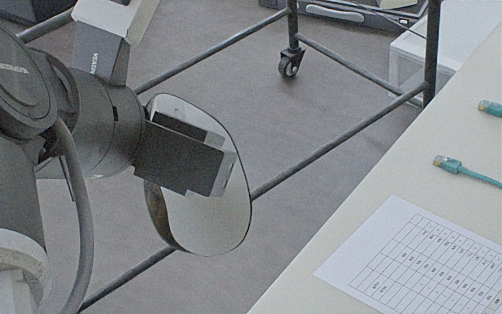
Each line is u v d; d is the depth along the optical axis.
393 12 2.751
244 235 0.625
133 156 0.512
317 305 0.946
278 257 2.122
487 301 0.934
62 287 2.099
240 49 2.760
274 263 2.109
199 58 2.364
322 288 0.963
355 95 2.555
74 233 2.226
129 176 2.367
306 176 2.321
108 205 2.292
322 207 2.235
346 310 0.939
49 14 2.909
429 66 2.187
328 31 2.799
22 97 0.390
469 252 0.986
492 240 0.997
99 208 2.286
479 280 0.956
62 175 0.469
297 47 2.589
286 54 2.591
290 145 2.415
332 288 0.962
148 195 0.636
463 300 0.937
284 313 0.942
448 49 2.418
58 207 2.299
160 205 0.619
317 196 2.264
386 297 0.947
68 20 1.441
